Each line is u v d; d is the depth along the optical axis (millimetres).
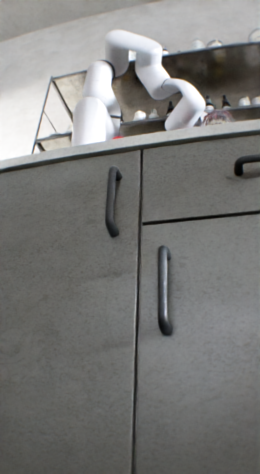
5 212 784
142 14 2392
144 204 700
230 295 577
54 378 584
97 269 660
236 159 656
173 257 633
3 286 695
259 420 478
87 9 2511
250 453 459
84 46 2359
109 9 2511
